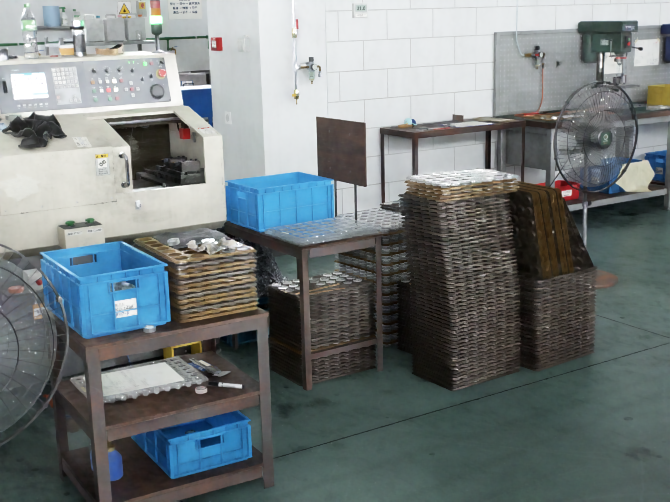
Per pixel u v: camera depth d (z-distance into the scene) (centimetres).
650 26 821.6
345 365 449.3
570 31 774.1
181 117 466.7
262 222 446.6
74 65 457.8
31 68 447.5
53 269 327.5
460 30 721.1
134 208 437.9
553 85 776.1
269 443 341.7
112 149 429.1
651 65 832.2
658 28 828.4
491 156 759.6
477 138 748.8
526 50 754.3
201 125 461.4
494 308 433.9
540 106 766.9
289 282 452.9
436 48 712.4
